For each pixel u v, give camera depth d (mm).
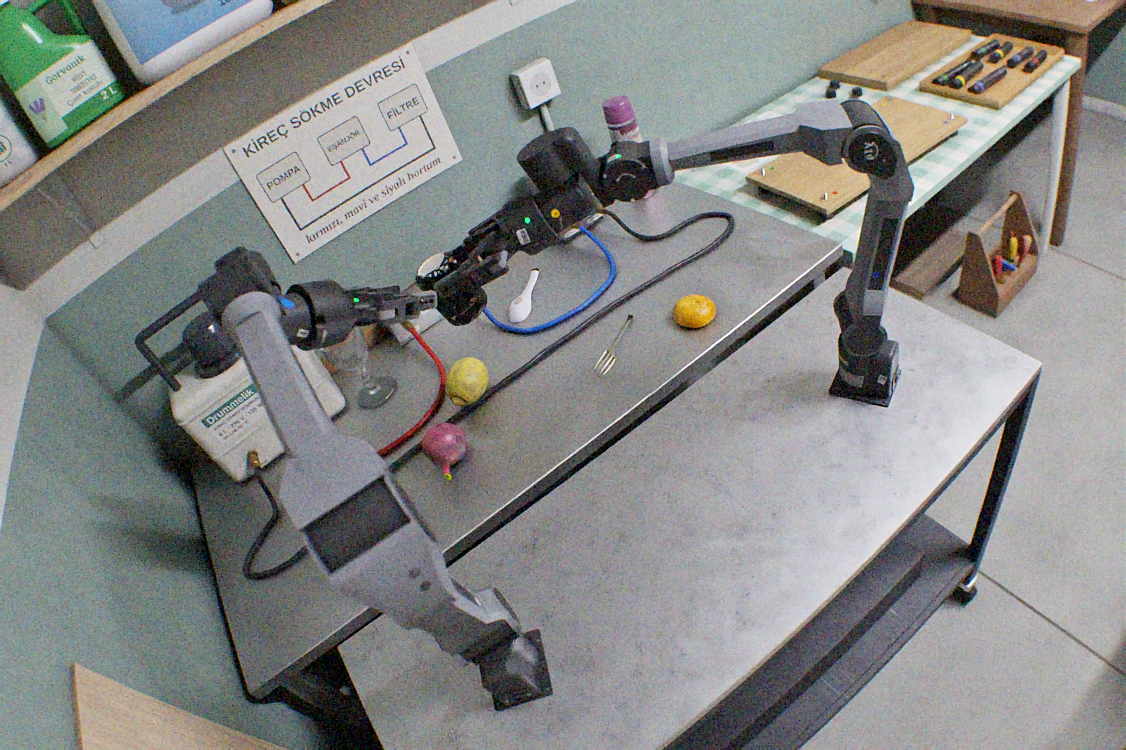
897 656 1364
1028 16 1652
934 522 1345
